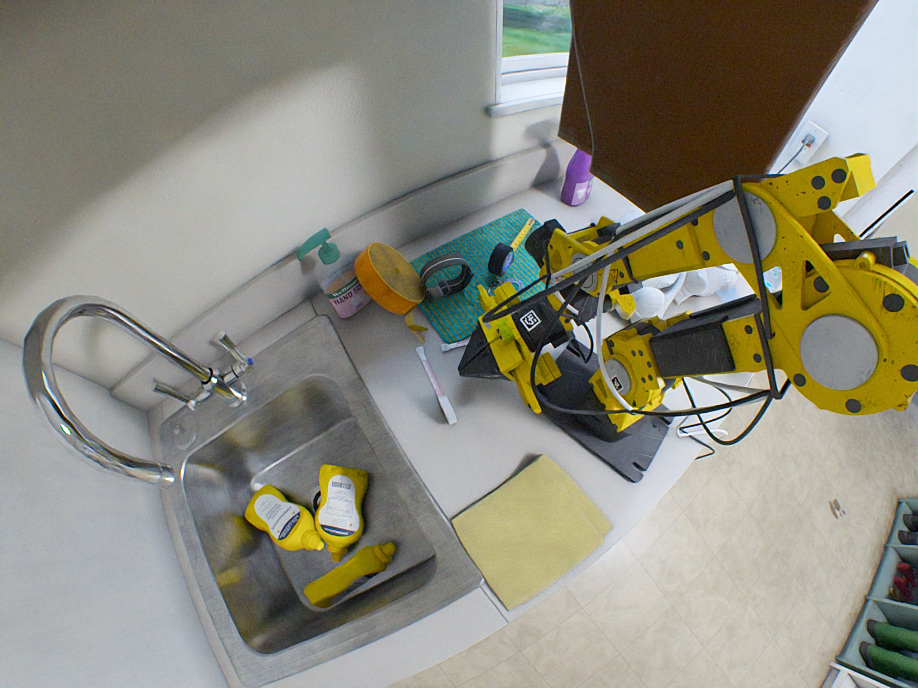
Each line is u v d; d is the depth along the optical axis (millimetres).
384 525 557
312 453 627
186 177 285
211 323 452
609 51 222
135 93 179
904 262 66
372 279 443
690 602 889
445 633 312
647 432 416
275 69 258
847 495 945
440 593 338
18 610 110
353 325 533
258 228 415
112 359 359
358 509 537
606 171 333
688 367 215
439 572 353
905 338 64
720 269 513
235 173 329
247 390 481
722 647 755
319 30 248
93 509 247
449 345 503
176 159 260
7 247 165
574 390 454
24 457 185
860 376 82
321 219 478
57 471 221
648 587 957
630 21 182
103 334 324
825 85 421
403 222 565
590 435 422
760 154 168
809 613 726
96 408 335
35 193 162
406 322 493
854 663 516
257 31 211
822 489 995
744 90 147
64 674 111
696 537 1026
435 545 371
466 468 421
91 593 182
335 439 641
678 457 402
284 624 379
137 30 141
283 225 440
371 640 303
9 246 166
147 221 283
